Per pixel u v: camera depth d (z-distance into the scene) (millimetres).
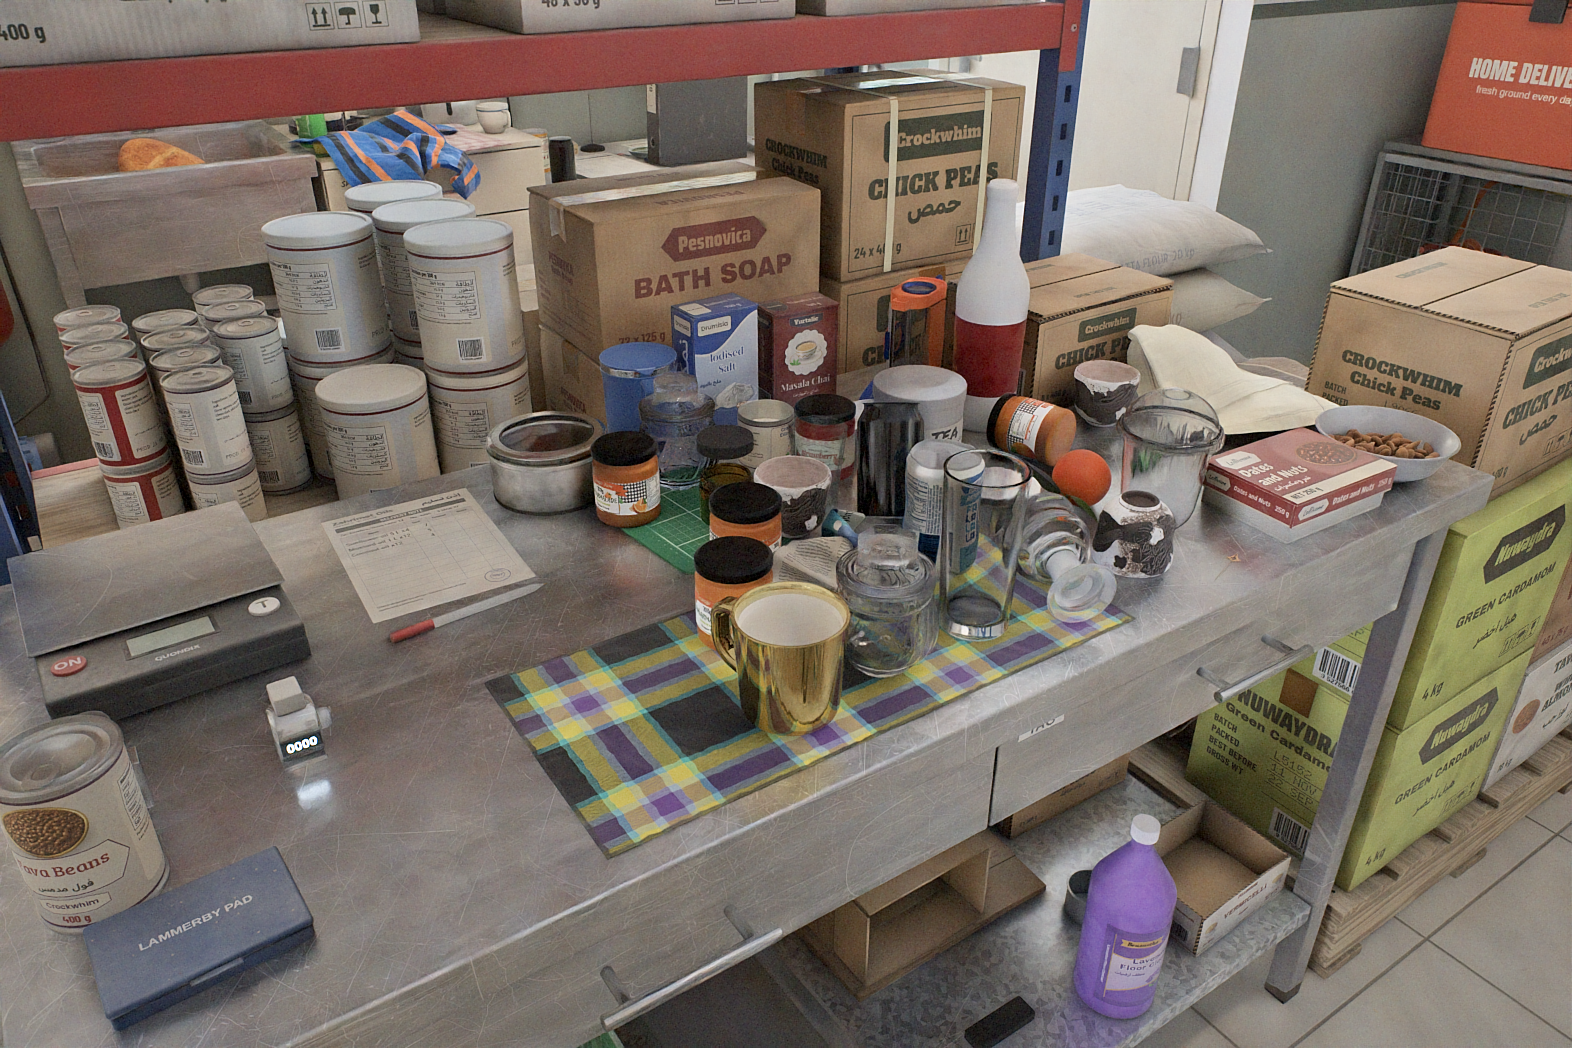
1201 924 1432
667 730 852
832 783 803
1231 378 1339
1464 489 1204
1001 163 1579
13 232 2740
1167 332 1364
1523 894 1812
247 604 939
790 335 1331
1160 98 2710
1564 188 2560
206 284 3023
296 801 786
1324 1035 1587
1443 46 2911
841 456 1200
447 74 1100
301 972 661
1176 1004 1401
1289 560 1073
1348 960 1691
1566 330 1350
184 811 778
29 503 1509
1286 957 1600
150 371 1414
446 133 2815
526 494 1140
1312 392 1492
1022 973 1439
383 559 1073
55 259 2346
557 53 1151
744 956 799
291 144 2619
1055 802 1668
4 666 924
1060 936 1490
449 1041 731
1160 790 1849
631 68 1201
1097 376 1364
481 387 1392
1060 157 1602
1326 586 1178
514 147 2762
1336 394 1465
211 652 882
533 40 1133
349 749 834
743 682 830
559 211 1361
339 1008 640
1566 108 2532
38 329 2850
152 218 2399
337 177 2564
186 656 874
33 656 864
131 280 2424
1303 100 2680
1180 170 2712
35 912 700
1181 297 2150
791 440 1235
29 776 650
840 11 1330
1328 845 1487
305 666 924
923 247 1563
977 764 946
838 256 1501
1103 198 2219
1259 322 2950
